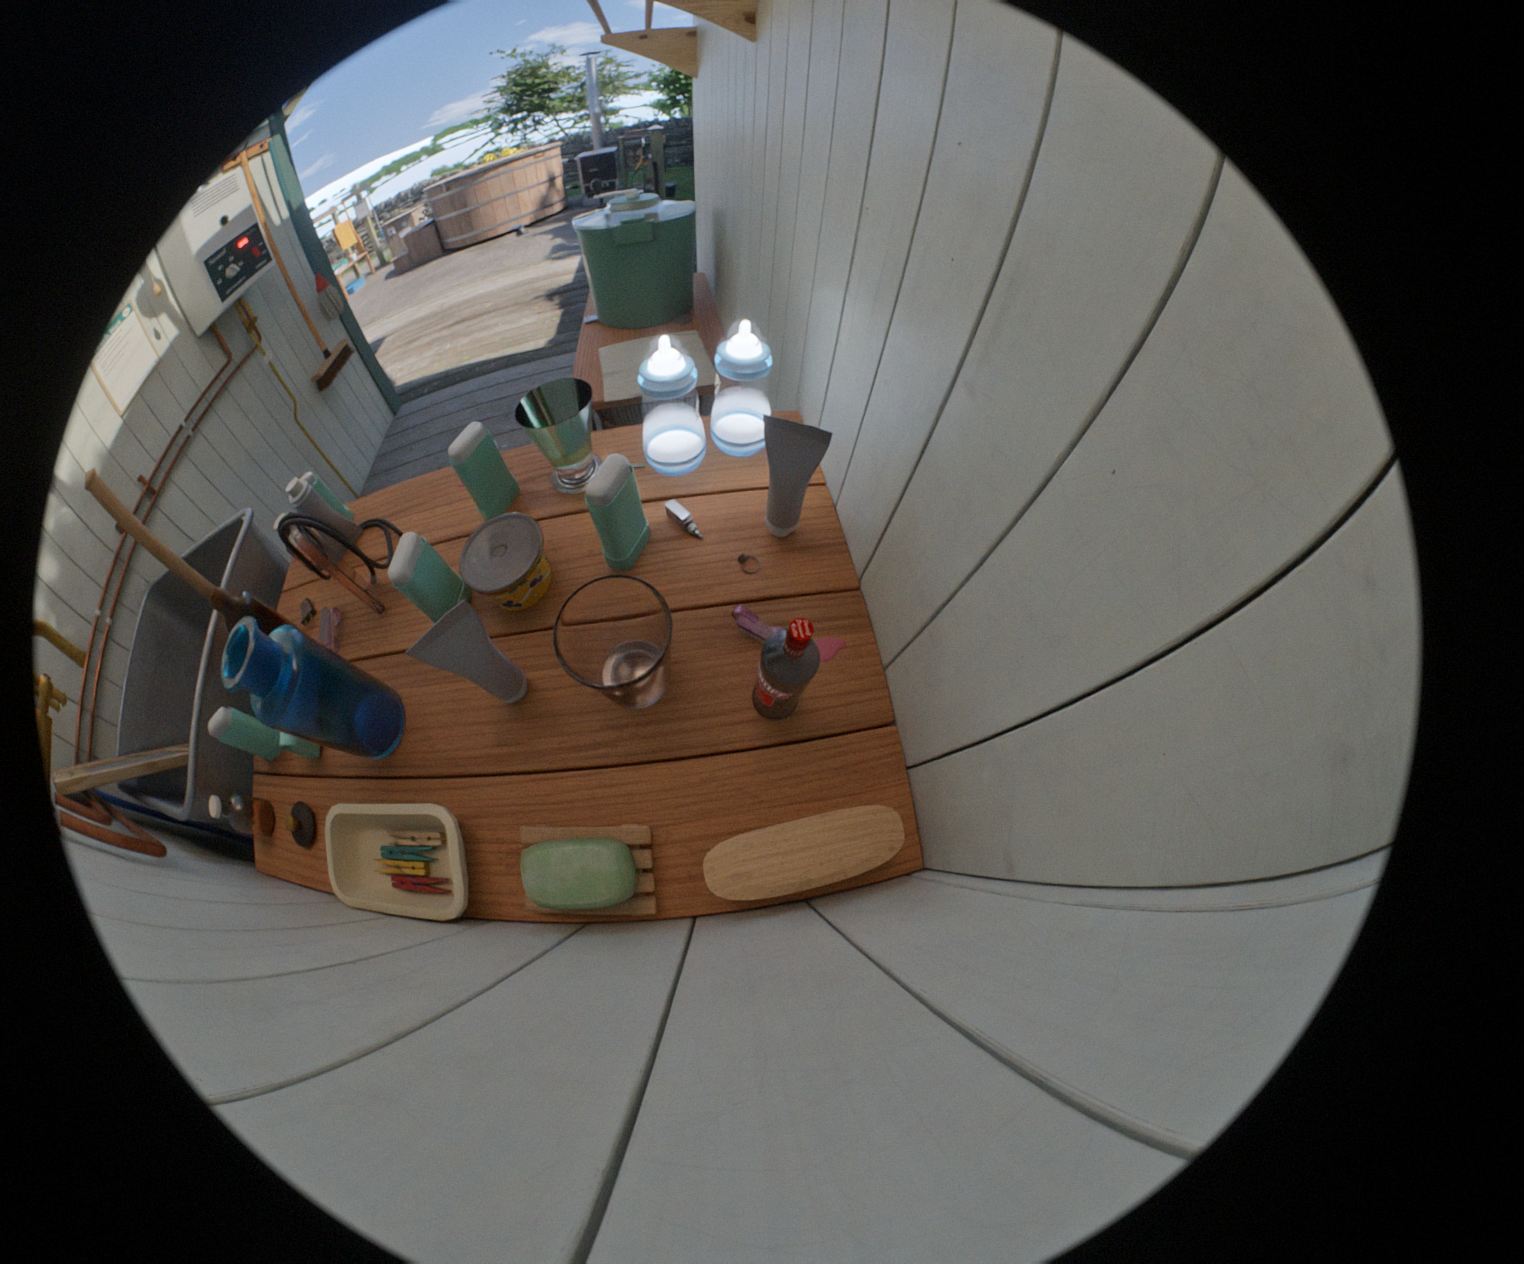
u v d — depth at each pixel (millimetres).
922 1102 56
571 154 3968
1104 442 124
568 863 298
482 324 2004
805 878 305
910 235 197
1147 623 121
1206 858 80
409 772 367
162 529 418
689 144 4191
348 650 415
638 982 180
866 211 231
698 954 225
